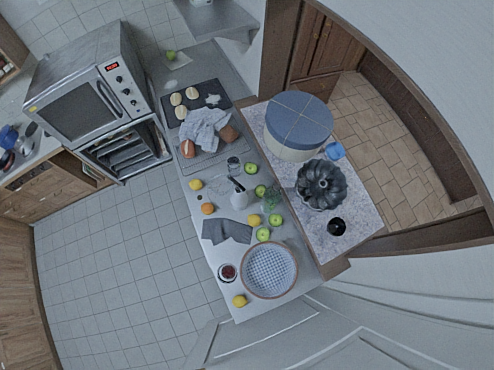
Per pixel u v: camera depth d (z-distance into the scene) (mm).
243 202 893
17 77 918
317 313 859
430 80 263
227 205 1011
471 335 211
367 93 2473
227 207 1008
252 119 1104
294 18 699
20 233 1504
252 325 1066
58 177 1384
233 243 944
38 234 1754
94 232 1792
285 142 860
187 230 1818
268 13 647
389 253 533
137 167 1873
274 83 1054
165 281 1645
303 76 1658
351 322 605
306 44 1319
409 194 1920
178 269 1688
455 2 146
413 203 1880
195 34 703
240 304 788
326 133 848
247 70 1133
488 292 217
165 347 1418
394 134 2219
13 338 878
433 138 1856
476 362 150
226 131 1090
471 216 332
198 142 1058
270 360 594
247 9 776
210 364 707
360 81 2564
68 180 1483
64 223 1816
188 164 1095
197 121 1114
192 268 1693
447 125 259
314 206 910
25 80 982
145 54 1407
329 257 836
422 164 2063
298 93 935
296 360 530
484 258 231
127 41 1082
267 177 1064
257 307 834
